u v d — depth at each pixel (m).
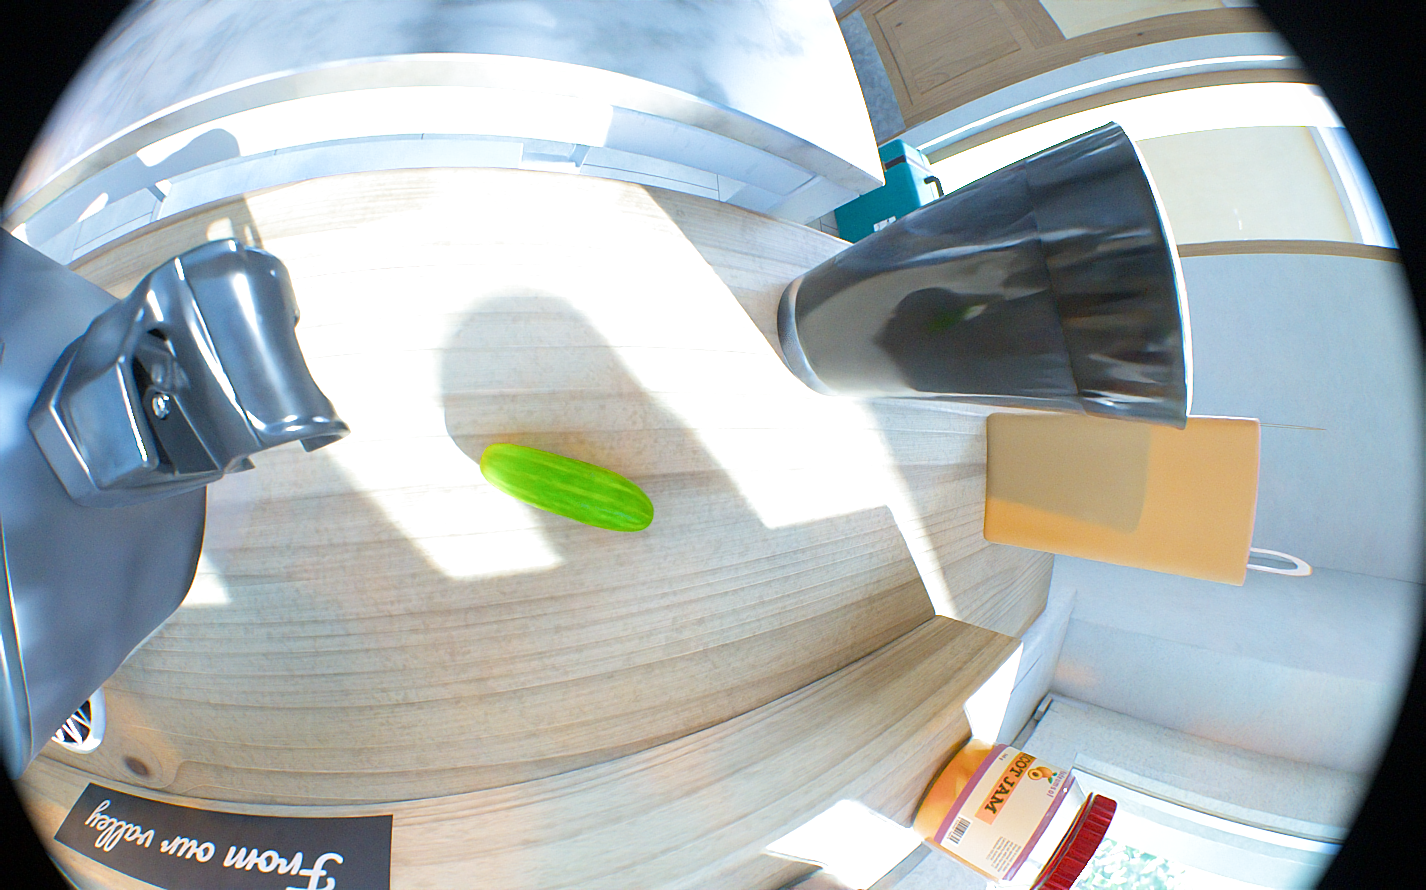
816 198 0.169
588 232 0.130
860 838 0.133
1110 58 0.338
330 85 0.055
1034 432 0.241
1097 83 0.436
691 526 0.160
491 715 0.127
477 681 0.125
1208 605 0.331
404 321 0.106
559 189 0.123
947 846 0.128
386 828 0.091
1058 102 0.603
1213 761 0.162
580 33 0.081
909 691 0.177
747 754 0.150
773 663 0.187
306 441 0.065
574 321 0.132
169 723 0.056
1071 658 0.458
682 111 0.110
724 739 0.161
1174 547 0.149
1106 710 0.381
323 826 0.080
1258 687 0.152
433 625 0.117
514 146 0.483
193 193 0.219
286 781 0.084
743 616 0.176
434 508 0.116
